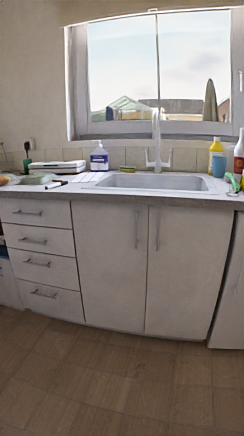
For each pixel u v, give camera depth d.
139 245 1.003
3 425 0.742
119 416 0.805
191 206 0.850
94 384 0.970
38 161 1.619
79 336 1.287
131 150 1.429
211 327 1.124
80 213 1.022
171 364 1.072
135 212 0.908
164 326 1.134
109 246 1.043
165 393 0.906
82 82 1.440
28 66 1.389
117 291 1.124
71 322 1.399
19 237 1.170
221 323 1.025
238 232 0.857
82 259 1.108
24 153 1.626
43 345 1.202
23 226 1.136
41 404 0.845
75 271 1.147
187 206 0.854
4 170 1.725
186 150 1.343
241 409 0.780
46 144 1.565
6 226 1.170
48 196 0.992
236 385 0.893
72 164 1.354
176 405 0.840
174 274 1.010
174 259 0.984
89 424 0.770
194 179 1.260
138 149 1.416
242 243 0.866
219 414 0.774
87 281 1.150
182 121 1.385
